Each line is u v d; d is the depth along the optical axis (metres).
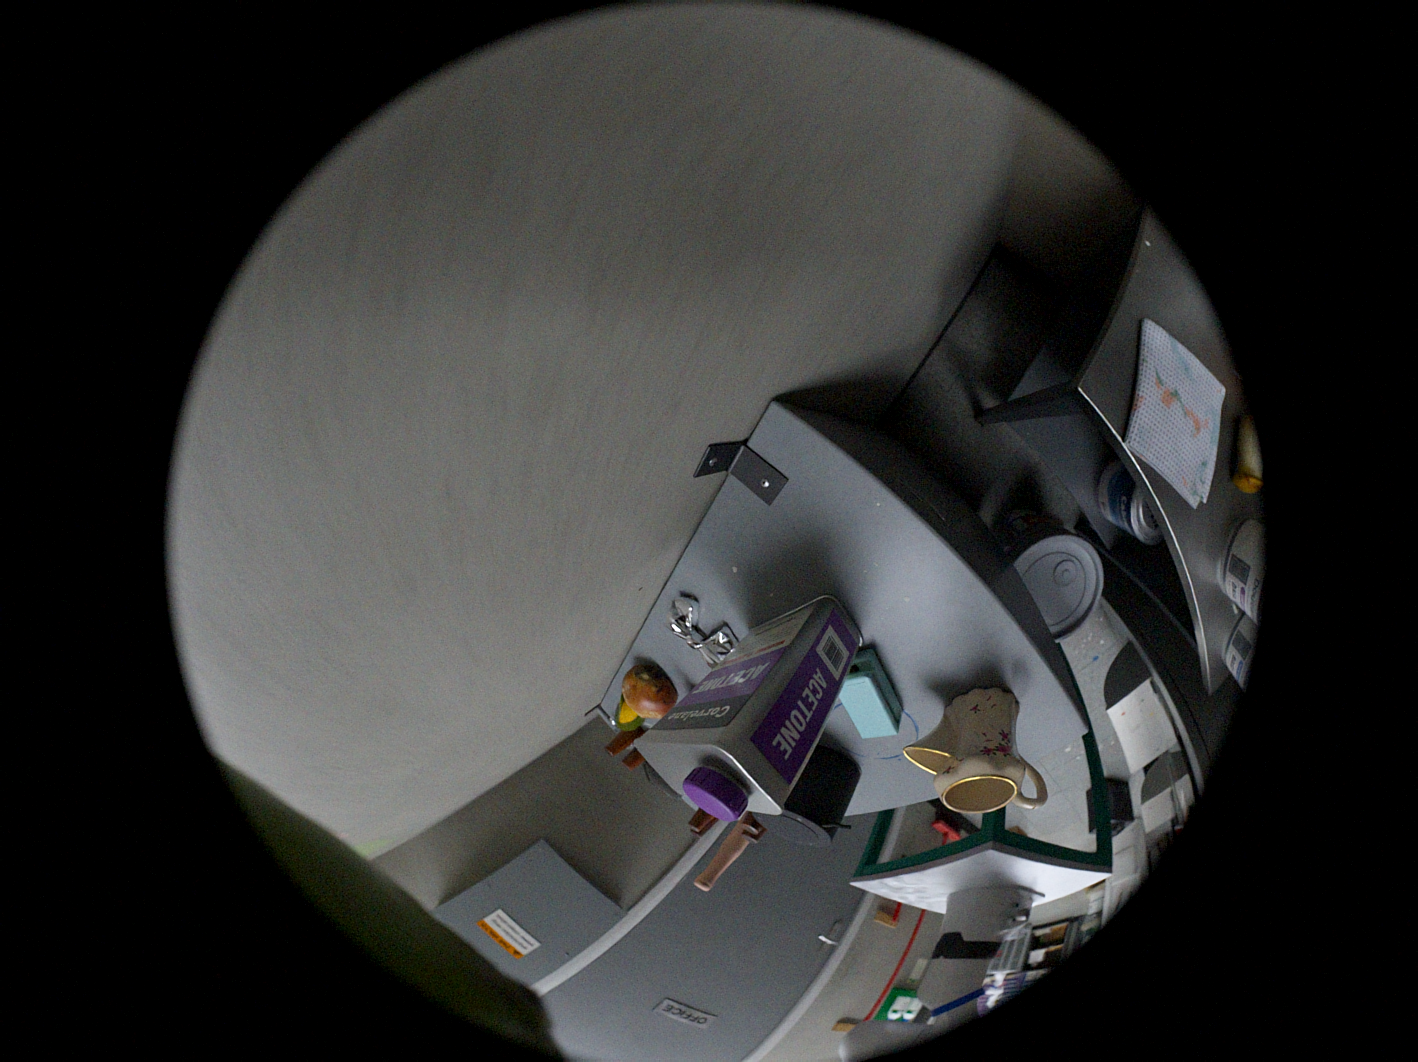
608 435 0.144
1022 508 0.694
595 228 0.062
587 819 0.645
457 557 0.116
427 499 0.086
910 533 0.202
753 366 0.189
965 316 0.615
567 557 0.191
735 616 0.331
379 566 0.080
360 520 0.064
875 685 0.221
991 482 0.747
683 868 0.616
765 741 0.138
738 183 0.072
